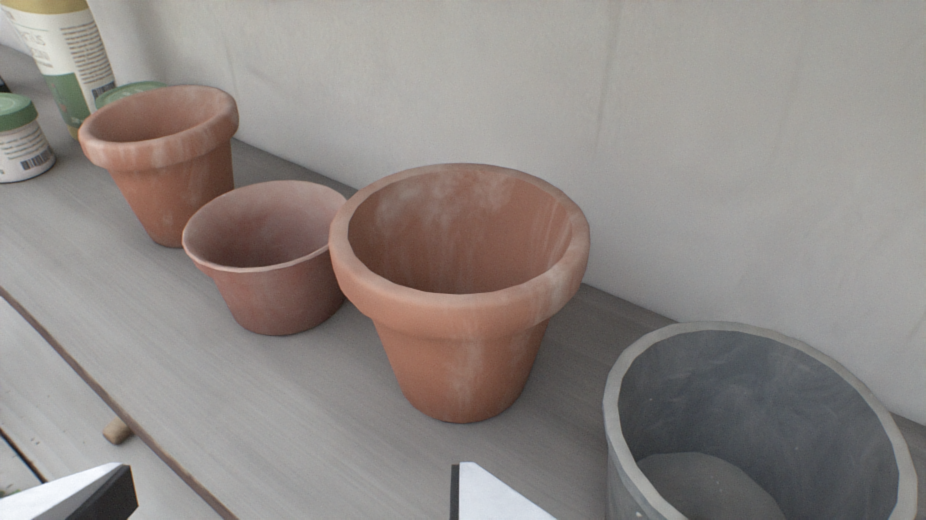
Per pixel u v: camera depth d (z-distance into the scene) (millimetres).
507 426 246
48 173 425
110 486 120
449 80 313
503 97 298
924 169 202
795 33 205
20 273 326
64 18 399
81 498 112
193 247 264
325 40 353
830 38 198
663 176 268
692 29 227
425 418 249
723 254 271
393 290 182
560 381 267
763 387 206
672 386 212
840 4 191
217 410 251
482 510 107
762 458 217
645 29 238
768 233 252
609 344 286
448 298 180
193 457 232
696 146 251
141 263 335
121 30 505
